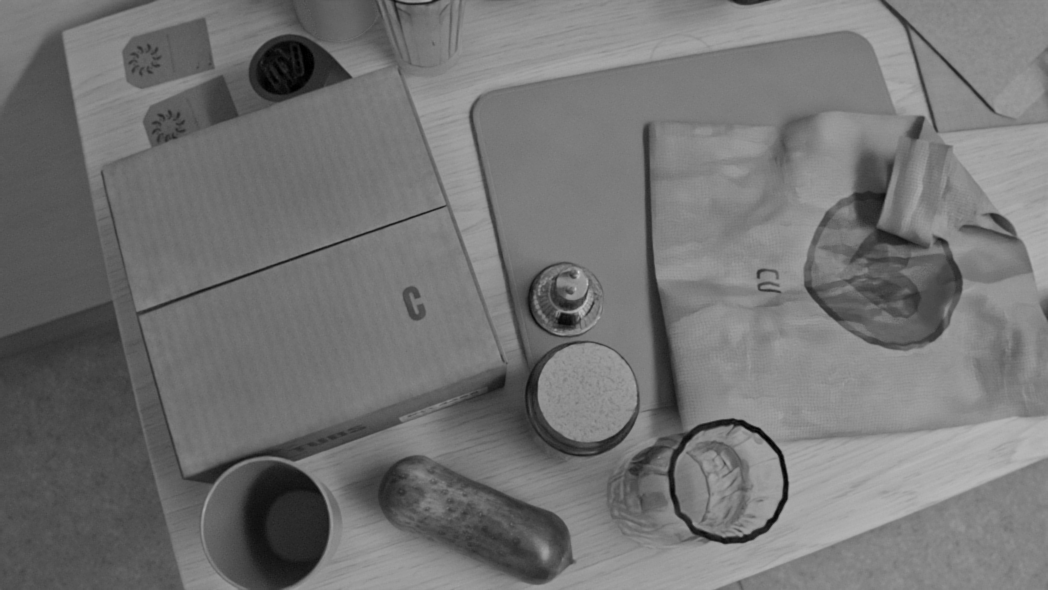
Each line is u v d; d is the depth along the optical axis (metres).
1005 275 0.726
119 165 0.615
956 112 0.766
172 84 0.744
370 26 0.757
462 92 0.752
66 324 1.485
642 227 0.730
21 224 1.104
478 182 0.737
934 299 0.717
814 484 0.698
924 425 0.700
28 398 1.528
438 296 0.605
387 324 0.600
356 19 0.731
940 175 0.699
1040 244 0.749
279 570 0.640
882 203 0.741
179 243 0.604
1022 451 0.711
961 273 0.723
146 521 1.495
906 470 0.704
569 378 0.613
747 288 0.719
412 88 0.751
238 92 0.744
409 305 0.603
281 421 0.584
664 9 0.777
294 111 0.629
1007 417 0.715
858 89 0.765
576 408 0.609
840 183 0.732
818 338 0.695
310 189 0.616
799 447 0.704
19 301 1.333
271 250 0.606
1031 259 0.746
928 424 0.700
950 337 0.709
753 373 0.686
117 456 1.515
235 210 0.611
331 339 0.596
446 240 0.612
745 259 0.718
